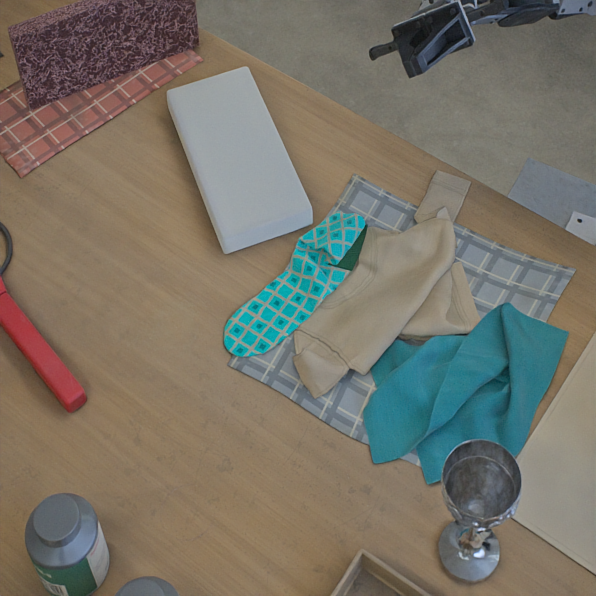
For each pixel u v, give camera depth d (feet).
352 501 3.707
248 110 4.652
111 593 3.544
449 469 3.355
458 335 4.073
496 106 8.645
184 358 4.057
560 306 4.141
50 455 3.840
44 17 4.564
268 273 4.271
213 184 4.418
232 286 4.240
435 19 3.871
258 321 4.126
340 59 9.006
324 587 3.536
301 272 4.213
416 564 3.571
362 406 3.912
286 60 9.018
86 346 4.100
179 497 3.734
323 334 4.075
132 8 4.686
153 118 4.776
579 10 4.428
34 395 3.984
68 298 4.231
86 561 3.402
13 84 4.922
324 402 3.926
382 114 8.629
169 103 4.722
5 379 4.027
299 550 3.611
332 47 9.093
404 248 4.209
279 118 4.752
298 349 4.039
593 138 8.419
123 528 3.674
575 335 4.064
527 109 8.617
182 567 3.589
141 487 3.760
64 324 4.161
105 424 3.906
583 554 3.566
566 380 3.947
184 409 3.932
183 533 3.658
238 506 3.709
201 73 4.930
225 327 4.122
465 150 8.384
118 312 4.185
